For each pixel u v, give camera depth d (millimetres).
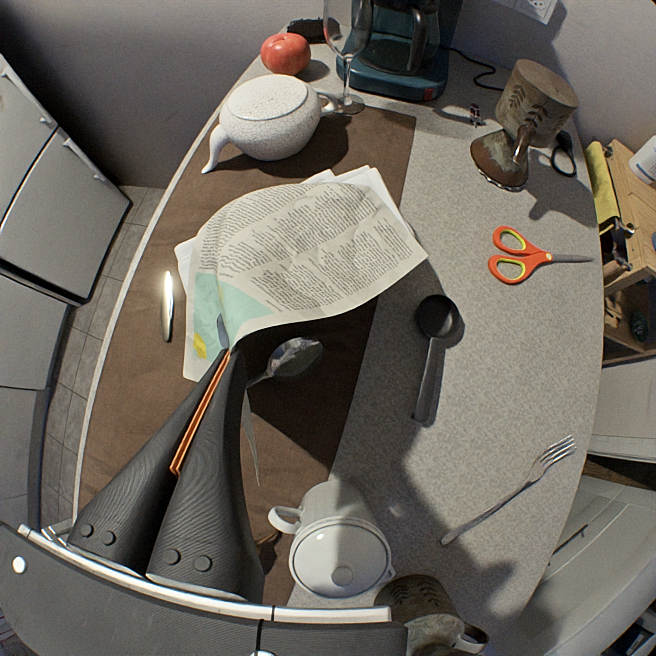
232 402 120
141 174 1307
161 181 1350
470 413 309
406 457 303
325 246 245
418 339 327
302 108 309
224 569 55
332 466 304
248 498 297
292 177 372
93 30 439
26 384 992
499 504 277
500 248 343
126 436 312
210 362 305
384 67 369
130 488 73
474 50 433
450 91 410
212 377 129
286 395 319
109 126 933
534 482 287
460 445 303
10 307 850
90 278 1258
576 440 294
